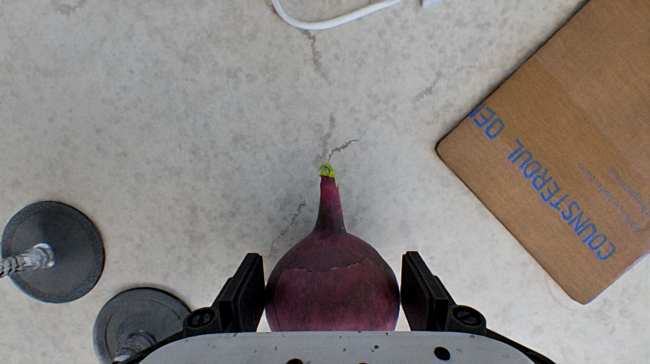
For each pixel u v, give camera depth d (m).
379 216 0.183
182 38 0.176
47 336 0.195
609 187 0.174
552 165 0.173
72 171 0.185
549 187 0.175
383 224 0.183
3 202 0.187
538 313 0.186
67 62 0.179
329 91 0.177
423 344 0.066
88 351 0.195
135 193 0.185
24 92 0.181
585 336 0.187
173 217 0.186
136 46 0.177
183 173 0.183
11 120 0.183
